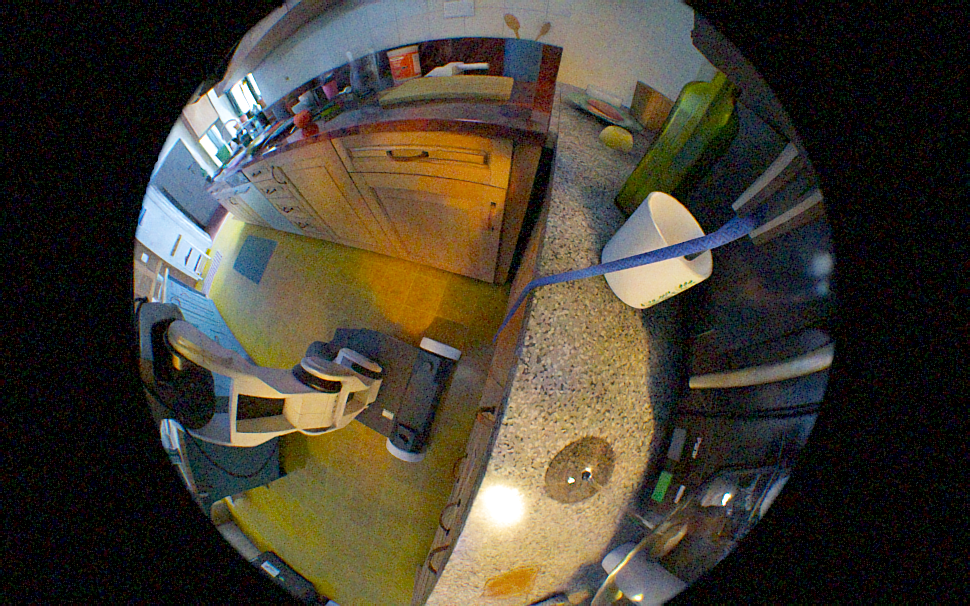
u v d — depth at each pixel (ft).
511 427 0.476
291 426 0.816
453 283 3.791
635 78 1.079
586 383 0.516
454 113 1.018
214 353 0.367
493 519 0.369
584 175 0.811
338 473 2.414
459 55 1.439
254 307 3.455
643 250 0.422
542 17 0.749
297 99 1.559
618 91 1.373
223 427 0.328
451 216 2.077
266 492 1.600
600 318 0.581
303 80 1.356
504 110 1.049
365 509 2.171
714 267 0.413
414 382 2.614
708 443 0.234
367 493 2.338
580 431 0.468
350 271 3.842
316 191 2.047
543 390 0.511
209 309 2.564
